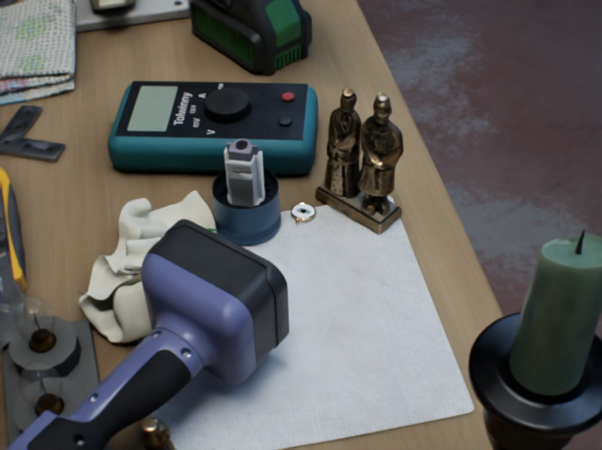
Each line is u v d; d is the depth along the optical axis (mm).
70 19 816
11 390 549
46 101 769
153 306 517
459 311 593
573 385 332
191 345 497
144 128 683
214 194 625
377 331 582
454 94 2141
